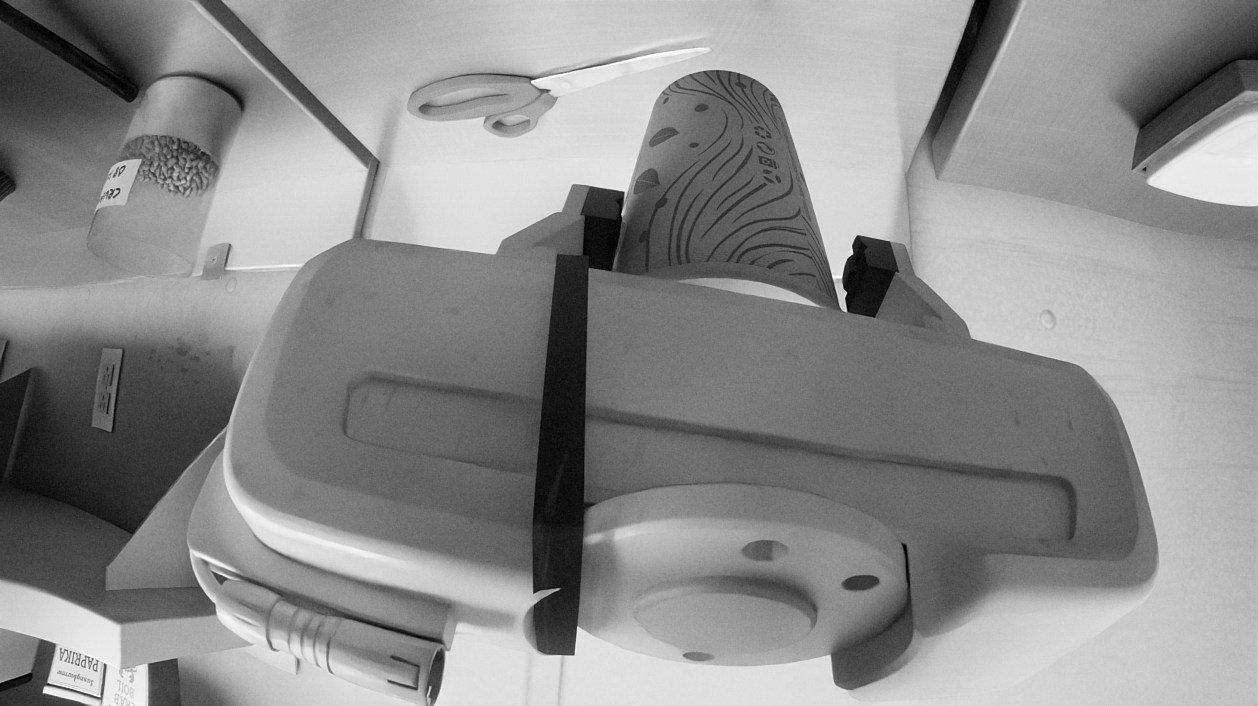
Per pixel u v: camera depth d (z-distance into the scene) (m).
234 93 0.422
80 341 0.667
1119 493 0.103
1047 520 0.106
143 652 0.312
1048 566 0.085
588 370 0.117
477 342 0.119
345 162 0.569
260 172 0.582
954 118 0.434
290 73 0.433
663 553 0.092
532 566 0.092
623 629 0.118
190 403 0.595
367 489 0.096
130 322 0.644
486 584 0.091
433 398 0.113
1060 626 0.087
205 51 0.351
